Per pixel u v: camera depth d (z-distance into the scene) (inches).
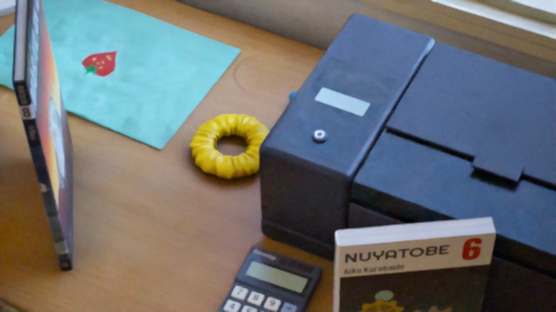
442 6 49.71
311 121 43.52
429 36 46.58
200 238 46.68
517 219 40.31
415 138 42.89
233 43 54.21
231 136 50.33
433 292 39.87
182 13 55.65
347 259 37.99
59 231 43.85
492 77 44.65
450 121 43.16
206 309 44.42
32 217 47.51
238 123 49.78
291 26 55.10
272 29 55.85
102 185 48.59
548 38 48.24
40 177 41.52
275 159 42.69
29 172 49.13
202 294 44.88
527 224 40.16
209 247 46.38
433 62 45.24
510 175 41.17
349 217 42.70
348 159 42.24
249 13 55.83
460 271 39.11
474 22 49.50
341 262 38.08
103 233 46.92
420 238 37.58
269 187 44.06
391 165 42.03
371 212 41.91
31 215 47.58
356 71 45.25
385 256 38.07
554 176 41.32
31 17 40.88
